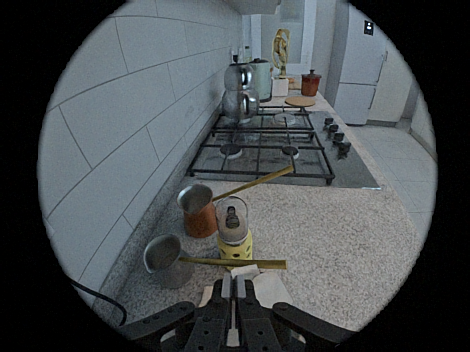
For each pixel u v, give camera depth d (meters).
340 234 0.348
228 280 0.121
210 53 0.711
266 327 0.067
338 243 0.332
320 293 0.266
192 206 0.401
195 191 0.373
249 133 0.719
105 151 0.255
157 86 0.377
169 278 0.269
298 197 0.436
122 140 0.290
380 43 1.912
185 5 0.452
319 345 0.062
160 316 0.077
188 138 0.558
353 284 0.269
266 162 0.554
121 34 0.253
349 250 0.318
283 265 0.194
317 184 0.463
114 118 0.268
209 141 0.693
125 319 0.229
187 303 0.088
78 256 0.206
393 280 0.258
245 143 0.656
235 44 1.239
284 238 0.352
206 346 0.056
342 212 0.391
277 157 0.568
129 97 0.297
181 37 0.458
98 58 0.220
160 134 0.405
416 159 1.960
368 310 0.230
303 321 0.075
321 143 0.627
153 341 0.064
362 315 0.226
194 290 0.283
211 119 0.762
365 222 0.363
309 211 0.400
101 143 0.247
